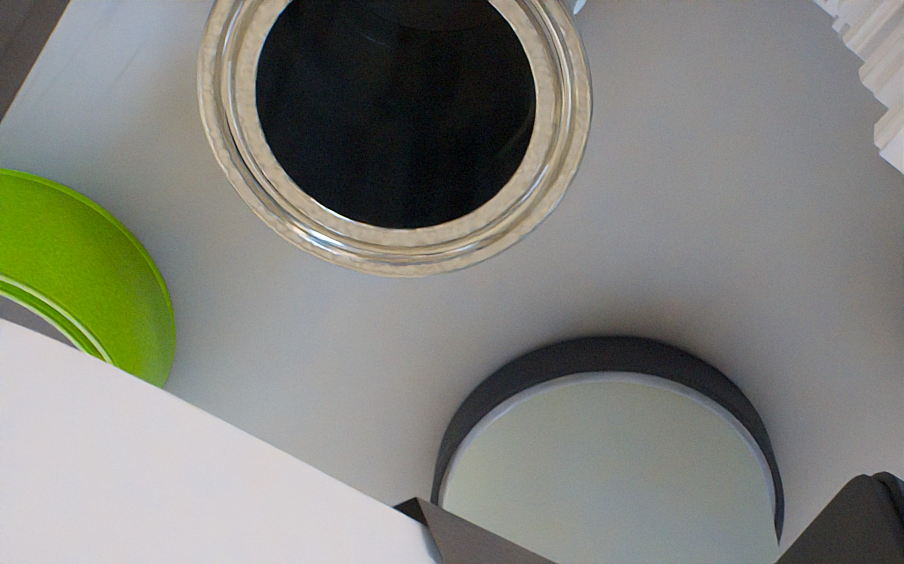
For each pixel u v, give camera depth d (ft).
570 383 1.140
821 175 1.125
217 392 1.196
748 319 1.177
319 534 0.282
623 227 1.140
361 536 0.292
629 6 1.065
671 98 1.096
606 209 1.133
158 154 1.107
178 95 1.088
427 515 0.312
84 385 0.279
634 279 1.160
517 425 1.124
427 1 1.061
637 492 1.028
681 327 1.179
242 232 1.136
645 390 1.134
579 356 1.149
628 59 1.082
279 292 1.158
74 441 0.261
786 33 1.076
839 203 1.135
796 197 1.132
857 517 0.550
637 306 1.170
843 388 1.207
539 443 1.091
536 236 1.142
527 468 1.073
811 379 1.202
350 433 1.216
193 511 0.263
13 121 1.094
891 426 1.224
